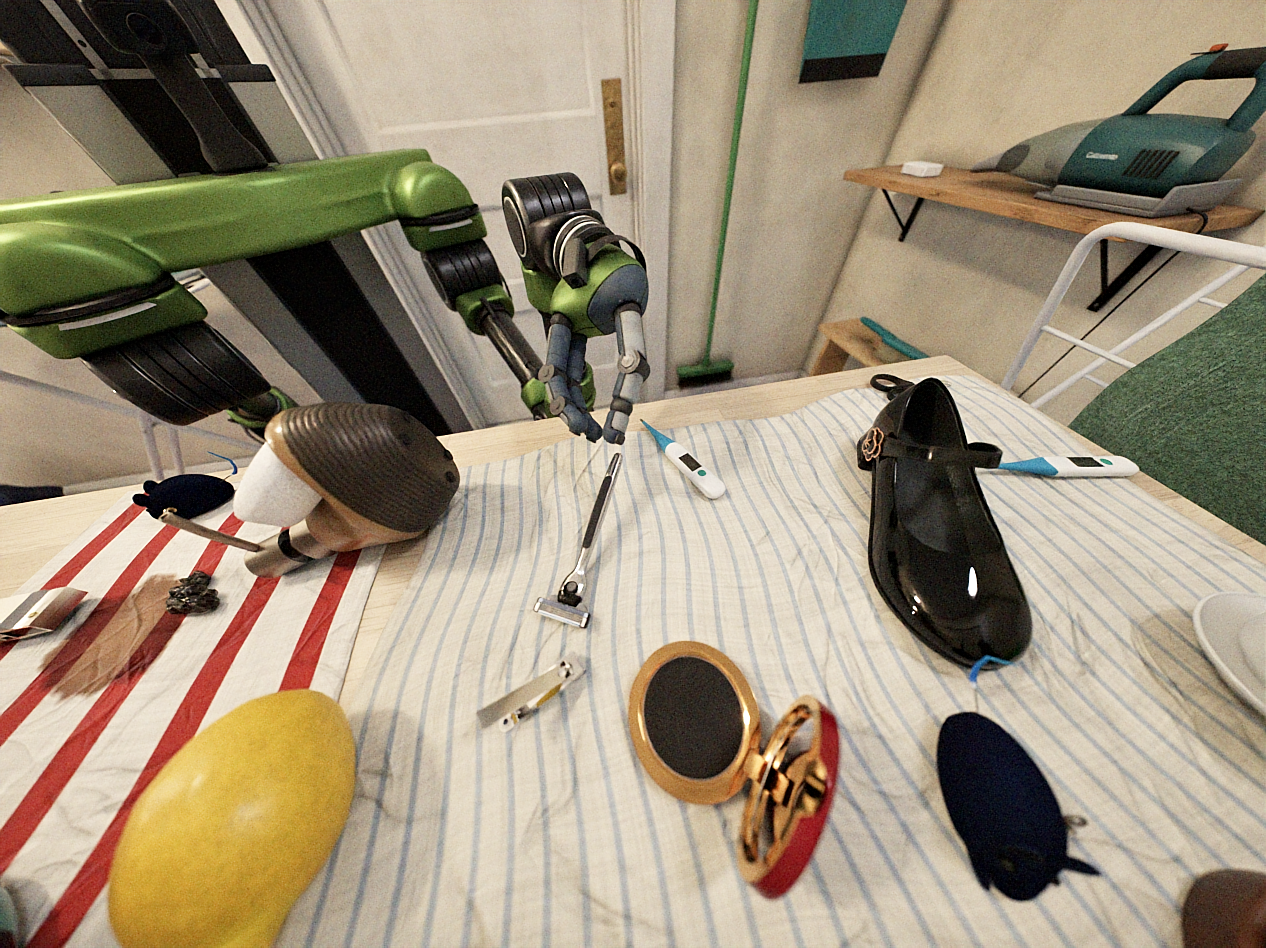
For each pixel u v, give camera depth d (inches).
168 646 9.31
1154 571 9.06
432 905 5.95
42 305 13.18
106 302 13.58
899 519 9.23
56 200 13.92
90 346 14.51
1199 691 7.30
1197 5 21.53
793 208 45.61
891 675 7.83
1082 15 26.04
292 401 29.54
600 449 13.57
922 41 35.87
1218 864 5.73
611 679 8.13
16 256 12.42
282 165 19.31
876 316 48.68
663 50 32.64
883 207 44.72
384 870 6.25
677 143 38.50
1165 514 10.13
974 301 36.40
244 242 17.08
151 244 15.59
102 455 54.37
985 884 5.68
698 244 46.83
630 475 12.55
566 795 6.80
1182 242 12.78
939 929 5.46
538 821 6.57
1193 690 7.32
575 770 7.05
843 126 40.04
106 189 15.19
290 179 17.33
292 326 23.70
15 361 42.72
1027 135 30.16
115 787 7.32
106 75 15.30
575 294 10.18
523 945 5.60
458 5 31.17
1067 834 5.30
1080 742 6.86
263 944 4.93
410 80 33.91
